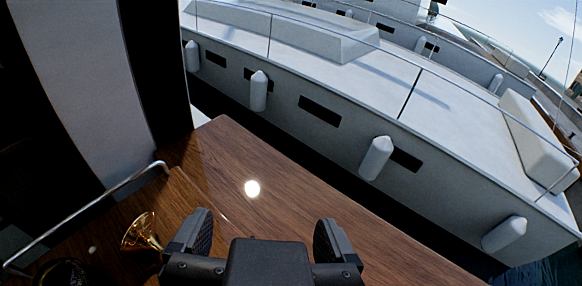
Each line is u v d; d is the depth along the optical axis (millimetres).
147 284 217
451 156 1762
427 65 4002
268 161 500
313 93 2484
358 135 2376
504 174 1670
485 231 1867
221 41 2993
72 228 499
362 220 414
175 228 287
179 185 345
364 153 2449
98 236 241
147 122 422
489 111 2876
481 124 2414
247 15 3564
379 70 3068
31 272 163
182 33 3627
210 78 3839
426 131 1993
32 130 348
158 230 278
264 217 392
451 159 1797
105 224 259
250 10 3509
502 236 1522
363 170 2251
